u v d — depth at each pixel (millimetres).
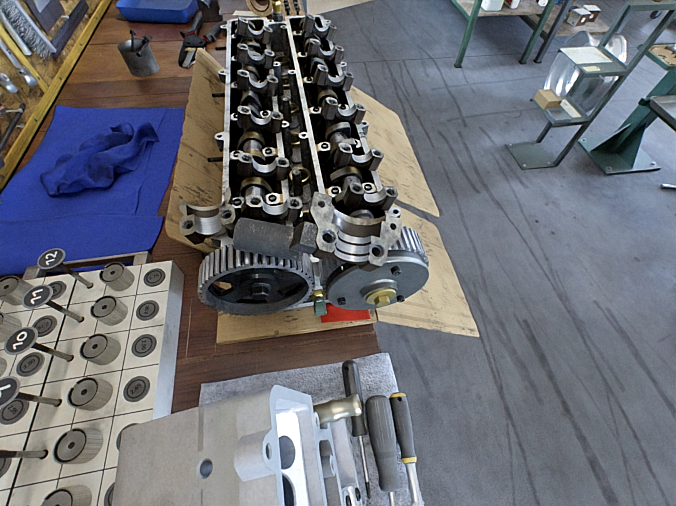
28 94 653
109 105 717
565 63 2247
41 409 343
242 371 412
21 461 318
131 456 202
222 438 180
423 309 541
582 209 1768
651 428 1179
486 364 1290
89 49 851
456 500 1047
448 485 1068
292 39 645
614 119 2245
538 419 1185
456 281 688
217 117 659
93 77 778
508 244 1622
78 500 287
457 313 614
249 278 321
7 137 570
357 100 856
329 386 400
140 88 757
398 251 303
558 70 2283
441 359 1296
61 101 721
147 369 369
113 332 391
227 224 353
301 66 612
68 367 367
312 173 499
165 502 182
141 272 438
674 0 1263
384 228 277
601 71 1456
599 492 1069
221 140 469
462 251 1591
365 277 313
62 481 310
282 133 499
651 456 1130
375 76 2471
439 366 1281
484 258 1572
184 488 183
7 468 313
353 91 876
